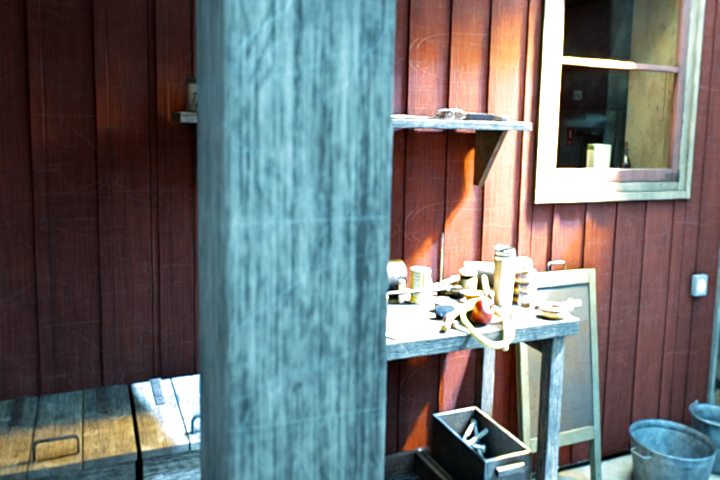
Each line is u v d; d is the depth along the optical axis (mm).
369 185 408
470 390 2932
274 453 402
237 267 379
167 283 2318
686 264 3419
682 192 3318
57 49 2099
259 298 386
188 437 1876
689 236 3404
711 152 3401
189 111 2141
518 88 2855
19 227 2111
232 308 381
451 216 2777
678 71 3242
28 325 2155
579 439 3037
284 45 375
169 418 1980
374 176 408
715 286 3532
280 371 397
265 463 400
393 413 2778
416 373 2803
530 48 2847
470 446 2474
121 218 2237
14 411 1980
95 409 2020
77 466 1723
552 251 3027
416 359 2795
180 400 2103
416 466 2620
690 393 3534
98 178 2185
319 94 387
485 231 2858
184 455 1855
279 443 402
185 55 2263
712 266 3504
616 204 3168
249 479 397
